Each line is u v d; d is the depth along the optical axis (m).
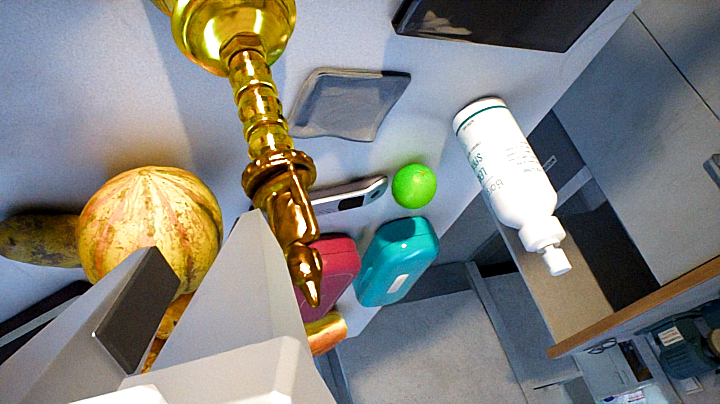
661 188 1.486
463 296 3.436
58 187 0.370
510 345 3.372
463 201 0.565
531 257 2.151
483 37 0.333
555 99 0.438
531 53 0.378
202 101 0.333
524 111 0.442
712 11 1.304
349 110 0.374
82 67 0.288
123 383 0.074
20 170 0.345
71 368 0.103
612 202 1.647
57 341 0.107
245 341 0.077
